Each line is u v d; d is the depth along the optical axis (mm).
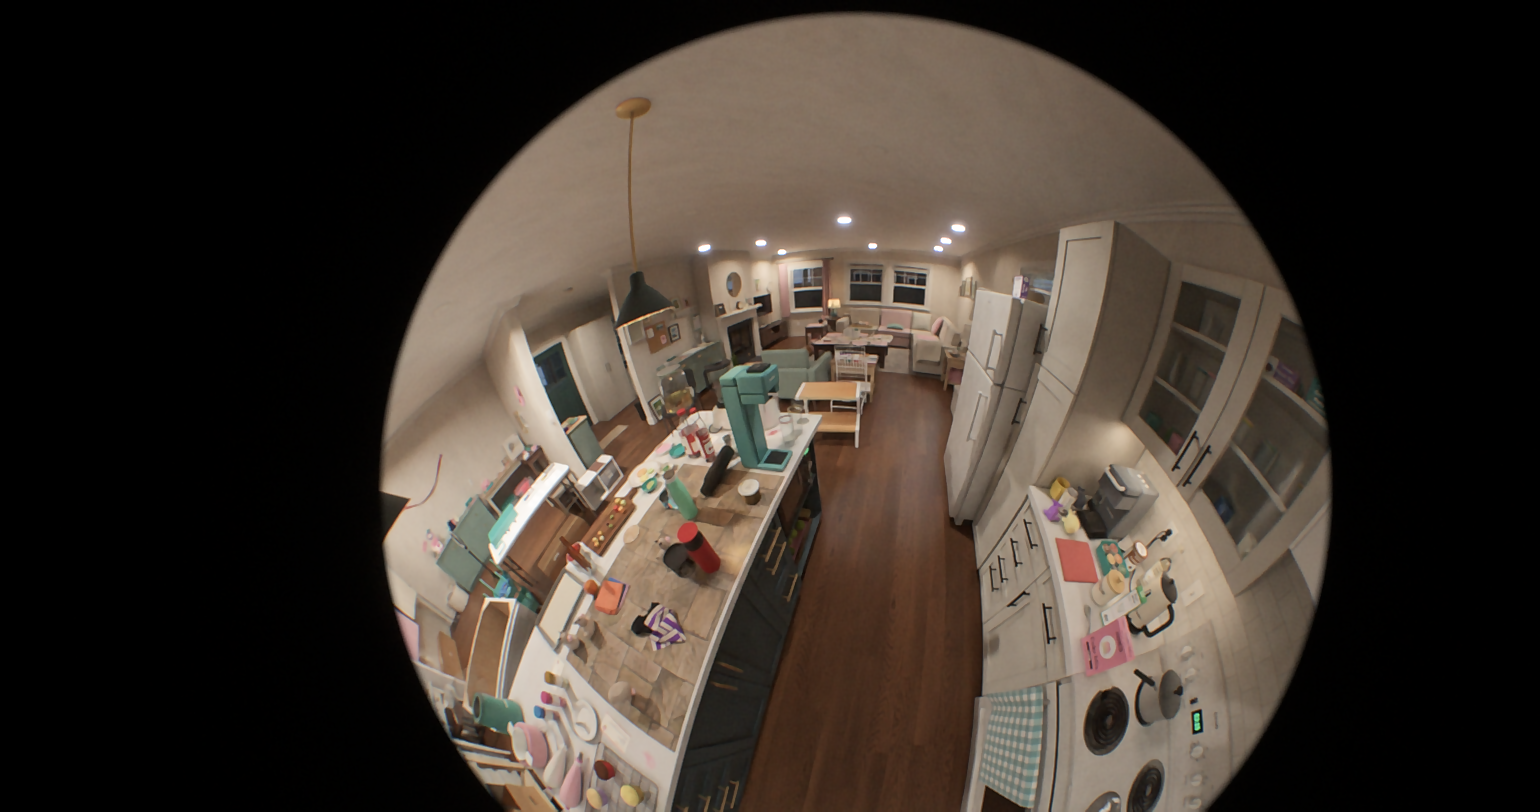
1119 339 525
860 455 2689
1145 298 364
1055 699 501
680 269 2712
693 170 505
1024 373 1129
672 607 653
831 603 1601
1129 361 558
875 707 1122
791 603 1428
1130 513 700
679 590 700
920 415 3324
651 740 332
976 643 1370
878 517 2121
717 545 840
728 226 1816
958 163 627
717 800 421
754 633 948
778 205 1483
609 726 307
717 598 700
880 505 2212
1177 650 318
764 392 859
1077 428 831
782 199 1340
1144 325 434
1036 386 1064
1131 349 524
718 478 1028
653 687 454
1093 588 667
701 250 2621
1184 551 426
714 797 417
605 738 270
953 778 750
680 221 1191
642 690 436
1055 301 758
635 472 1104
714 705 600
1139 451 781
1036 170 427
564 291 1218
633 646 527
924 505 2215
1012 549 1144
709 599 694
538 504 1126
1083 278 527
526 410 1327
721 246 2760
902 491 2332
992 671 1059
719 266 3223
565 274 861
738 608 819
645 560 761
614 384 3565
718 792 453
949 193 1110
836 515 2131
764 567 1015
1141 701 297
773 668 1143
